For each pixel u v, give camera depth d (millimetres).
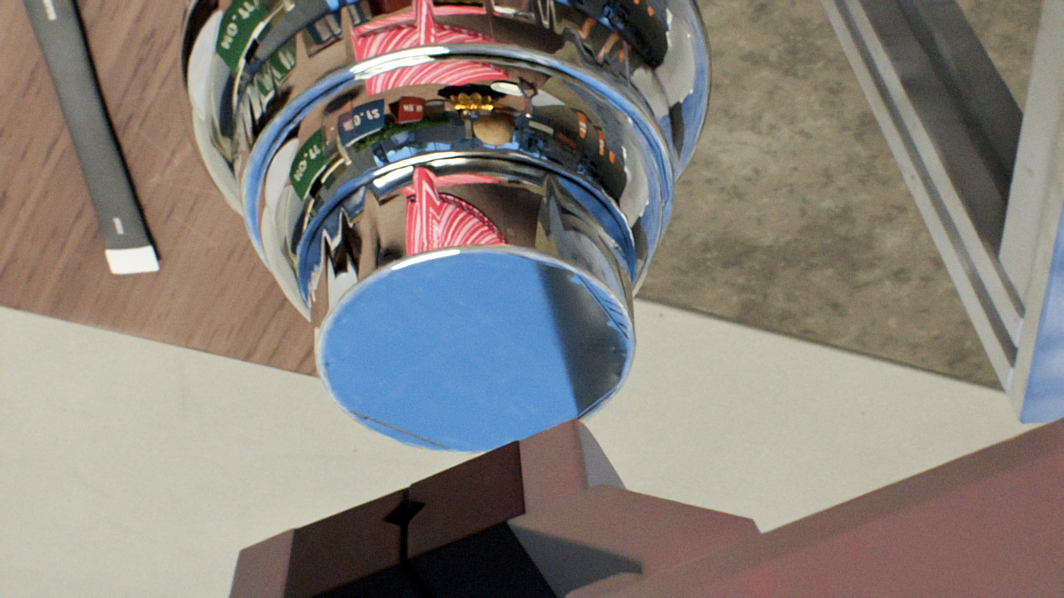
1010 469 106
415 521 152
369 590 147
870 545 104
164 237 539
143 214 533
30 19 484
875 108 833
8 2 485
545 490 147
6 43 493
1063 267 615
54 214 530
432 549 146
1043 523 100
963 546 101
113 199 520
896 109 812
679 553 127
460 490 154
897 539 104
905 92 781
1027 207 641
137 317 557
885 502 109
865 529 106
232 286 553
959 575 98
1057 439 107
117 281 547
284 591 150
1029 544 98
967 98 783
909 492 109
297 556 154
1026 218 643
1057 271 616
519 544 146
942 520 104
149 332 561
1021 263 652
